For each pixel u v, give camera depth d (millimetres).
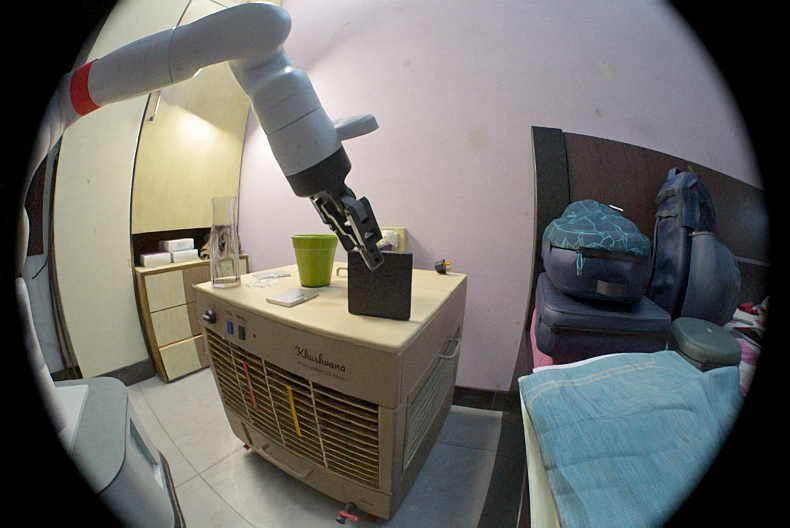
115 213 644
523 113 762
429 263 972
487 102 807
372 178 1021
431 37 836
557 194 686
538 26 642
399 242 972
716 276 227
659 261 424
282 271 721
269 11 142
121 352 660
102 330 575
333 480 425
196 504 317
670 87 425
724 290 211
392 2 863
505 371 896
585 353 338
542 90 713
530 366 552
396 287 404
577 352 345
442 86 861
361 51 967
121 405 299
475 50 780
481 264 898
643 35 406
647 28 376
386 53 924
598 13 484
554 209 694
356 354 347
